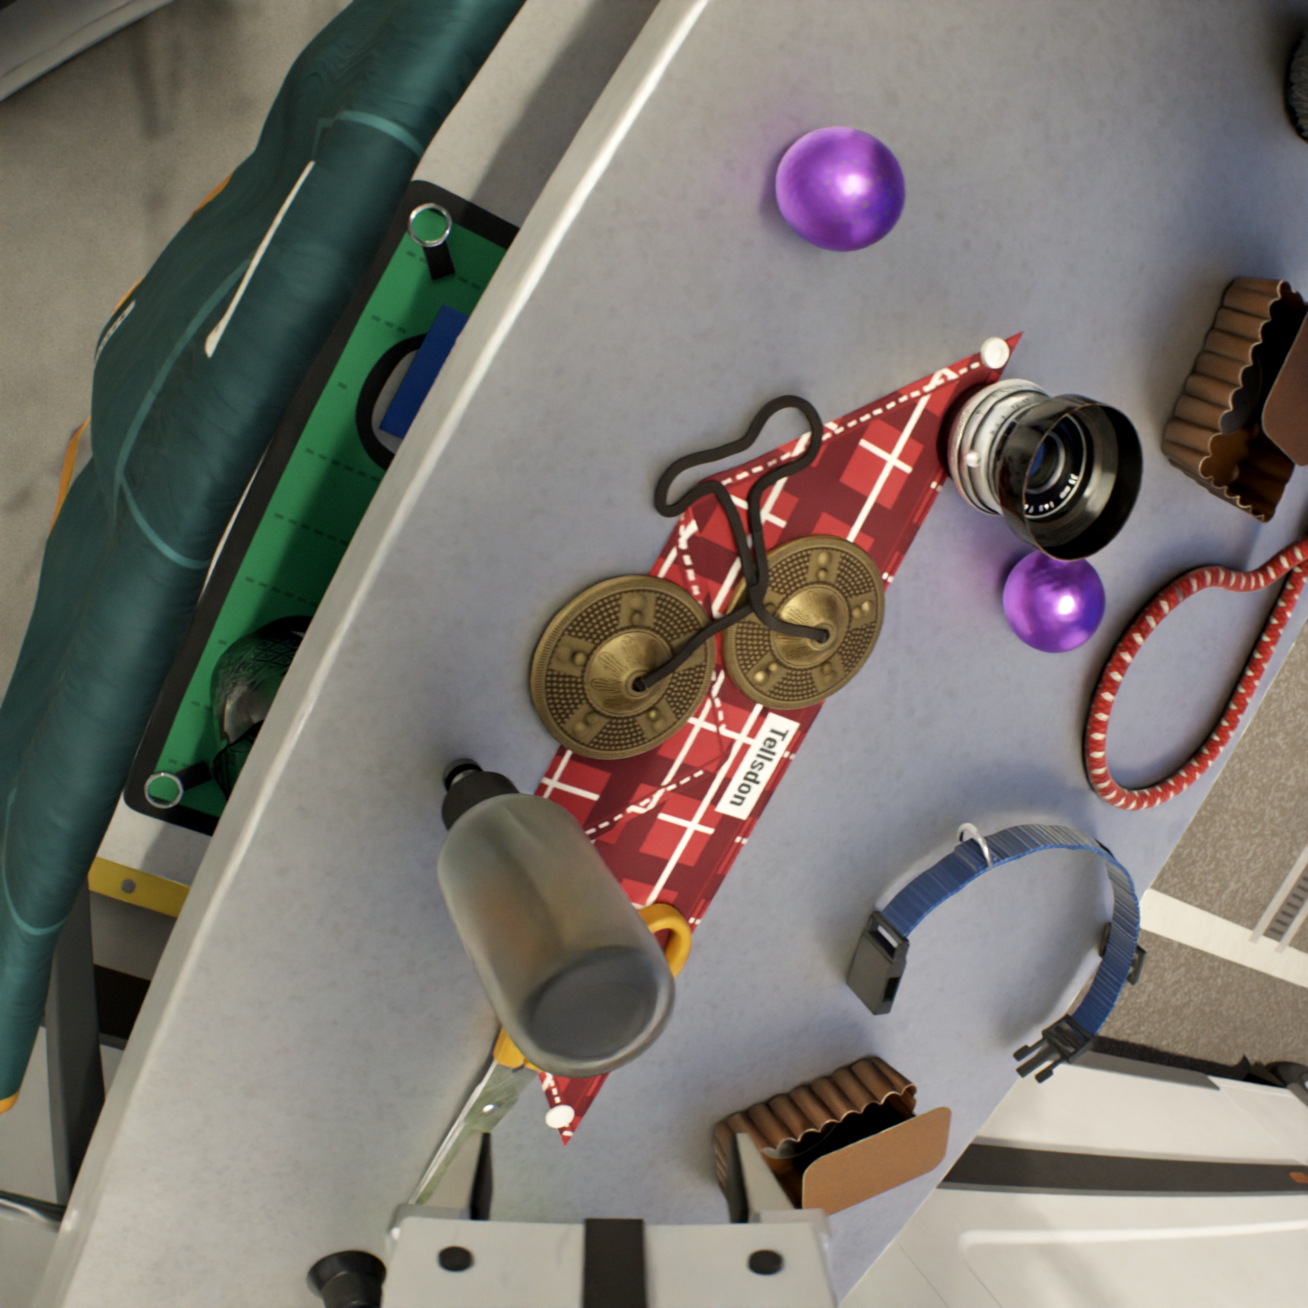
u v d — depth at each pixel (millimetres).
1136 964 623
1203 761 612
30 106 927
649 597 445
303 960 454
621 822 485
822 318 435
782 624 461
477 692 440
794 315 431
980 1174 1761
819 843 532
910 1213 687
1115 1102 2431
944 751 541
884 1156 594
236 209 599
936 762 542
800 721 501
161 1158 463
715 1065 563
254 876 432
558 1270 197
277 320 404
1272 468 536
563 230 387
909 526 486
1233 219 494
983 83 422
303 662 430
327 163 399
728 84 386
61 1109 625
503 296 399
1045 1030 653
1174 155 468
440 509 408
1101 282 478
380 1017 478
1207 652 593
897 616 501
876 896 560
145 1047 448
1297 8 463
